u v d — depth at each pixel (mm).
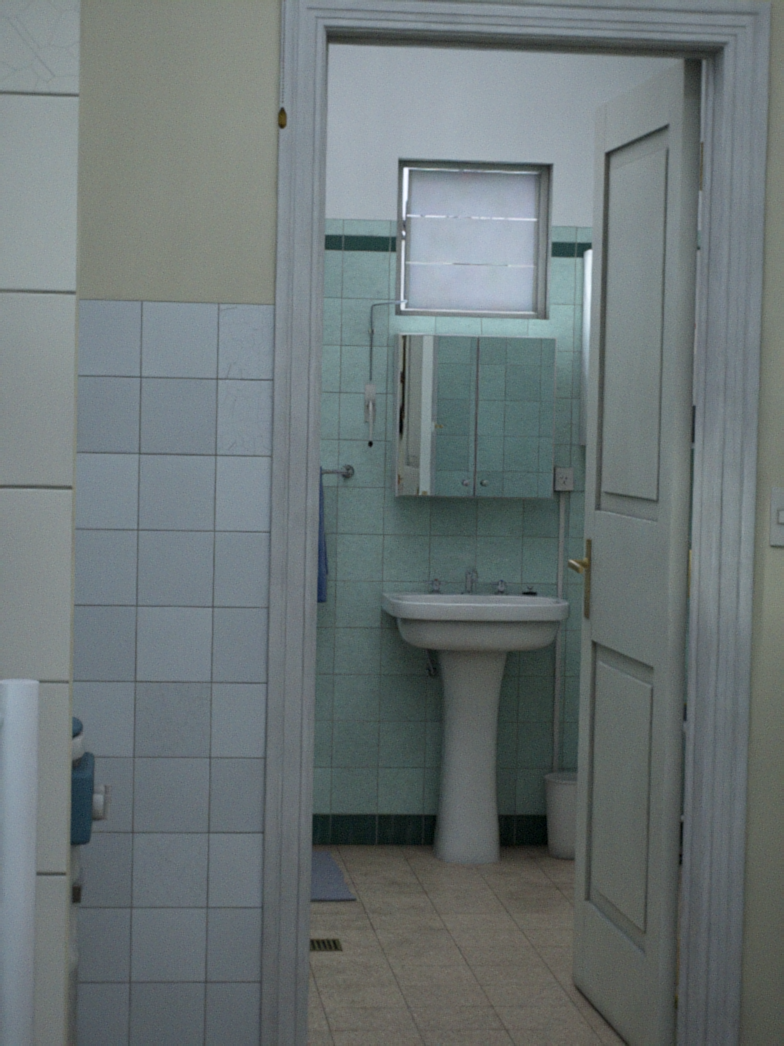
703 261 4683
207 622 4532
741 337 4609
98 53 4453
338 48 7238
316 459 4540
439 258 7395
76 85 1749
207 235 4494
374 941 6038
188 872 4553
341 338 7286
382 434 7315
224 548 4529
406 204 7341
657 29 4563
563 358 7367
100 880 4535
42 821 1774
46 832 1775
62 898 1779
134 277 4482
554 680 7417
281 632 4539
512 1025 5239
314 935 6091
